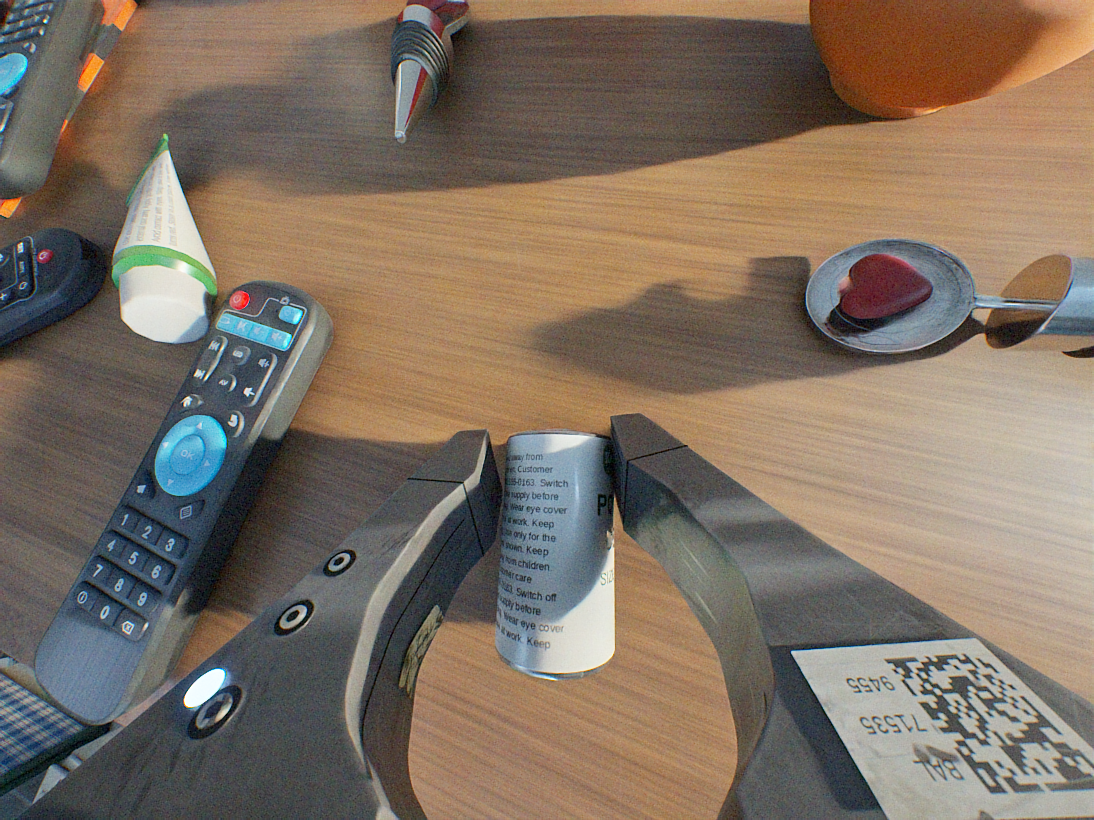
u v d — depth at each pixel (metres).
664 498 0.071
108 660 0.112
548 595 0.079
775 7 0.143
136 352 0.164
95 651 0.114
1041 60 0.090
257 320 0.132
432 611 0.071
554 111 0.152
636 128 0.142
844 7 0.099
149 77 0.211
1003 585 0.091
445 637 0.113
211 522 0.118
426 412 0.131
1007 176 0.113
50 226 0.197
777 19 0.141
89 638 0.115
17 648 0.144
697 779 0.094
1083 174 0.109
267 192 0.172
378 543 0.065
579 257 0.134
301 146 0.175
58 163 0.208
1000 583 0.091
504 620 0.084
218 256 0.169
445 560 0.076
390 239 0.152
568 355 0.126
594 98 0.149
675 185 0.133
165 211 0.151
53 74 0.200
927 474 0.099
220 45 0.206
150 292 0.127
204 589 0.123
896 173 0.119
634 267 0.129
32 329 0.174
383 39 0.182
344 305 0.149
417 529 0.067
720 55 0.143
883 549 0.097
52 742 1.001
